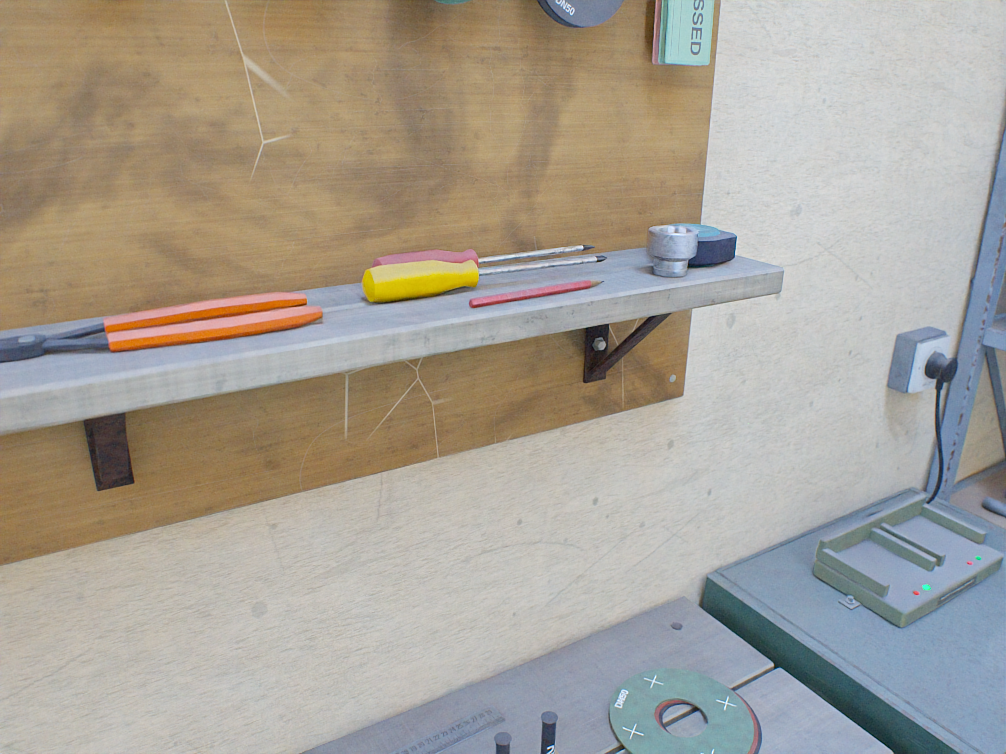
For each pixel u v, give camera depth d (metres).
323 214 0.673
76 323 0.582
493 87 0.718
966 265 1.282
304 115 0.638
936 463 1.401
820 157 1.008
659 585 1.112
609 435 0.964
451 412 0.808
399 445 0.787
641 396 0.945
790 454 1.180
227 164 0.619
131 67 0.562
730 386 1.055
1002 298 1.384
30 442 0.606
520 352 0.830
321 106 0.643
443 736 0.875
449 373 0.792
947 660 0.965
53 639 0.683
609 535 1.022
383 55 0.656
